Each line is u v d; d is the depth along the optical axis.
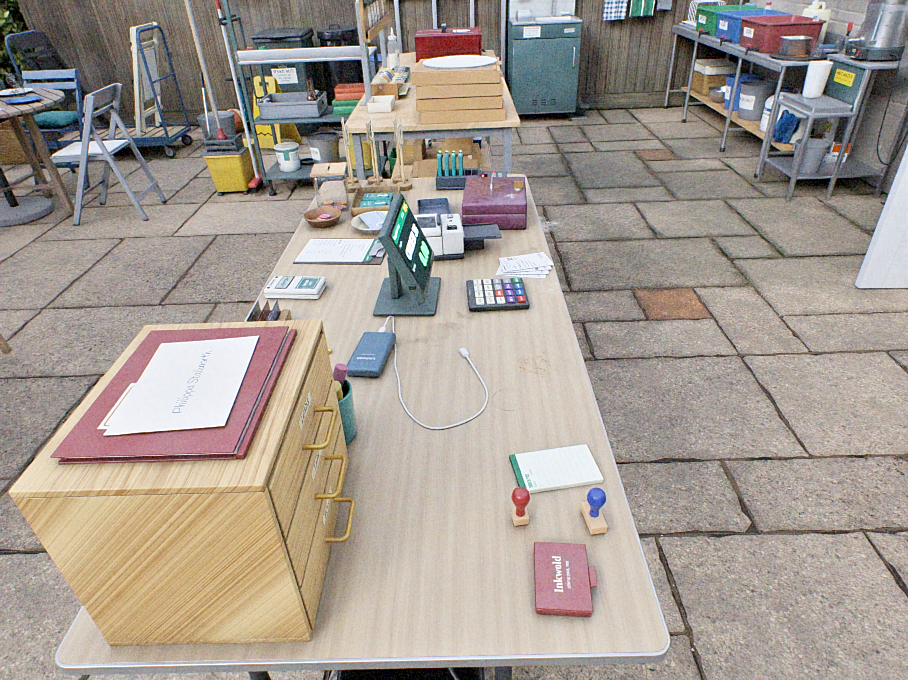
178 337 0.778
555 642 0.710
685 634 1.483
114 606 0.681
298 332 0.800
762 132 4.526
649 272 3.116
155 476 0.585
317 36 5.533
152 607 0.682
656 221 3.680
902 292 2.845
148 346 0.762
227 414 0.638
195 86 6.090
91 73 6.018
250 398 0.664
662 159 4.719
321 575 0.772
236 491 0.575
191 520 0.599
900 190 2.603
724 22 4.713
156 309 2.982
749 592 1.573
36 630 1.559
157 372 0.711
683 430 2.102
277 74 5.429
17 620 1.585
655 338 2.596
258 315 1.320
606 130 5.514
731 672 1.403
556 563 0.783
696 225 3.605
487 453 0.981
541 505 0.885
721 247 3.336
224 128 5.388
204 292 3.117
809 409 2.169
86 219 4.084
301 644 0.720
